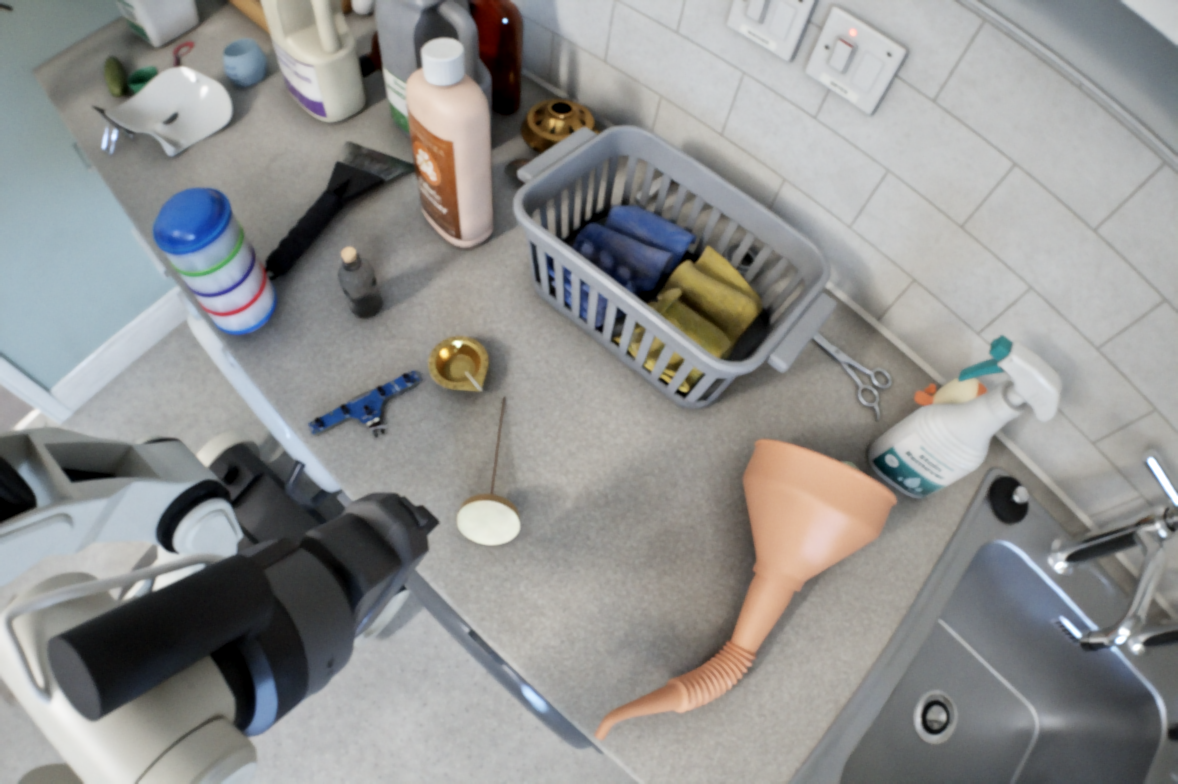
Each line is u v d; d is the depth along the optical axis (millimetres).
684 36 657
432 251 733
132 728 186
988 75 447
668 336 557
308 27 707
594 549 603
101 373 1506
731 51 629
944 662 807
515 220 764
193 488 826
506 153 814
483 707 1324
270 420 923
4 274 1085
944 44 457
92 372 1475
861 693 559
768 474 536
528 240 631
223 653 241
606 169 818
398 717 1293
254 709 249
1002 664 784
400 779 1235
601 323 678
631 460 646
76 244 1207
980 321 629
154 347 1608
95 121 798
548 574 589
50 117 956
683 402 659
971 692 790
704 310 687
